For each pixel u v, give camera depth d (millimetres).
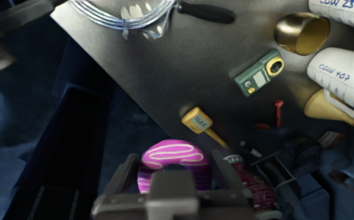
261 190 543
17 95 1264
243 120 590
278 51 442
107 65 394
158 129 1730
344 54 443
